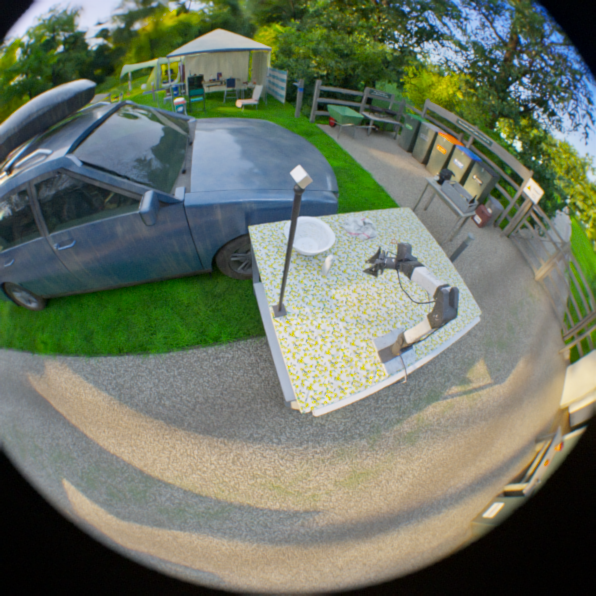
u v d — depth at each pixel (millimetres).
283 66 6889
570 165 11973
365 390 774
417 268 750
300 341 910
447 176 2364
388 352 869
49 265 1014
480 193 3036
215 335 1642
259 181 1446
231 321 1738
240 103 5257
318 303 1040
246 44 4402
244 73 7058
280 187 1457
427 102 4073
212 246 1497
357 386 784
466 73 3876
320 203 1527
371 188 3220
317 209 1552
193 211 1244
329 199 1572
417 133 4307
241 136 1884
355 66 4369
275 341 1464
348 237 1348
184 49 3940
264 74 5499
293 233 590
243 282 2010
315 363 848
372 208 2920
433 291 651
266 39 7767
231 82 5666
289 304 1024
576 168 11248
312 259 1211
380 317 1010
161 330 1579
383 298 1083
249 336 1663
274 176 1524
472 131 3184
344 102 4767
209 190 1294
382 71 4859
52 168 740
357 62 4258
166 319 1654
